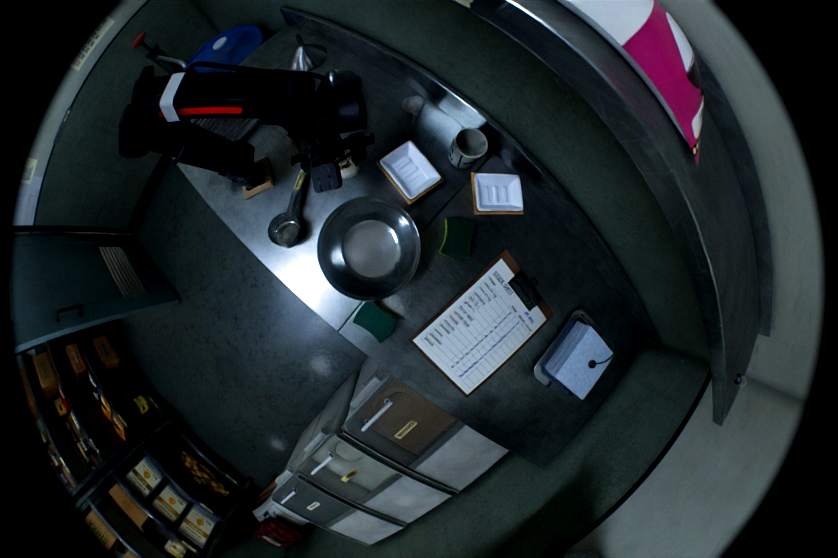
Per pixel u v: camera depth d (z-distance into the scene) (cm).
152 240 125.5
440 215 58.3
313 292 57.5
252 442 146.5
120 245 101.8
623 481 40.9
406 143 51.3
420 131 56.0
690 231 11.3
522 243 60.6
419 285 59.4
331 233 52.1
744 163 8.7
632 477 39.4
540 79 30.4
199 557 46.7
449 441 83.0
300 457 94.3
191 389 138.7
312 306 57.7
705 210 10.2
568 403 66.7
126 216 104.0
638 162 11.9
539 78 30.4
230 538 96.7
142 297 98.2
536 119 39.9
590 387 59.9
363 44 45.5
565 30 8.3
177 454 124.8
